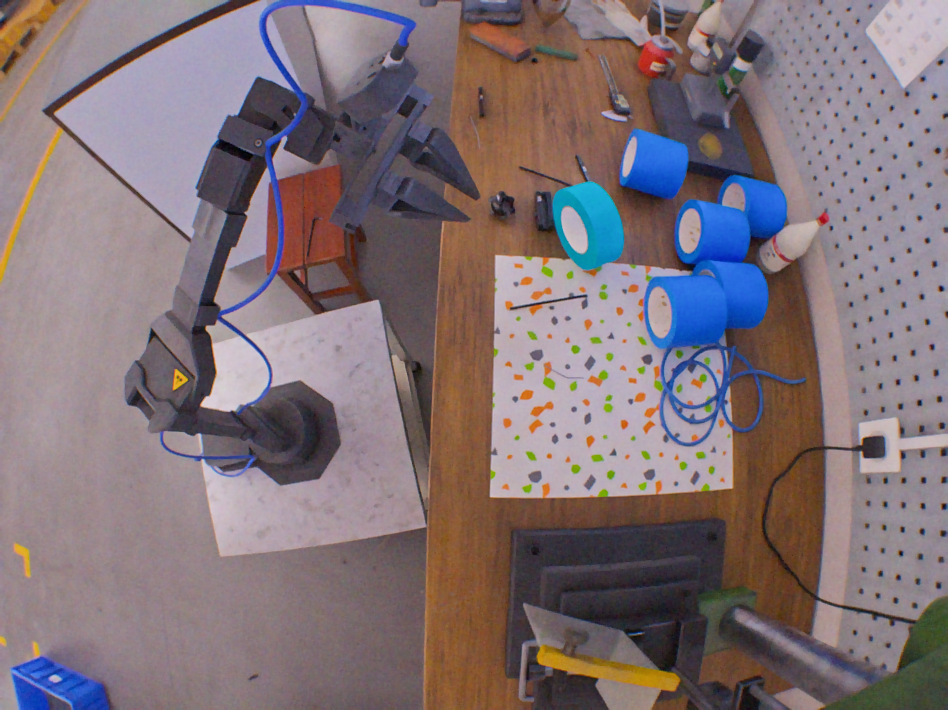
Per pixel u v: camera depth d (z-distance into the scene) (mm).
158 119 796
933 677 123
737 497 604
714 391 641
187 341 361
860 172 470
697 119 711
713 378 640
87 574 1296
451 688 541
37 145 1865
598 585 424
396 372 1288
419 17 1959
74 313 1564
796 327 669
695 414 633
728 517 597
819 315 661
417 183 332
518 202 711
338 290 1403
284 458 715
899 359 426
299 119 269
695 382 644
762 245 677
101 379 1494
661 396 634
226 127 271
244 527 762
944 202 314
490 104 764
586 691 356
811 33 486
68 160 1800
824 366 647
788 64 581
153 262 1614
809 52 510
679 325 559
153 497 1392
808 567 571
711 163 698
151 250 1628
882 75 363
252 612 1310
